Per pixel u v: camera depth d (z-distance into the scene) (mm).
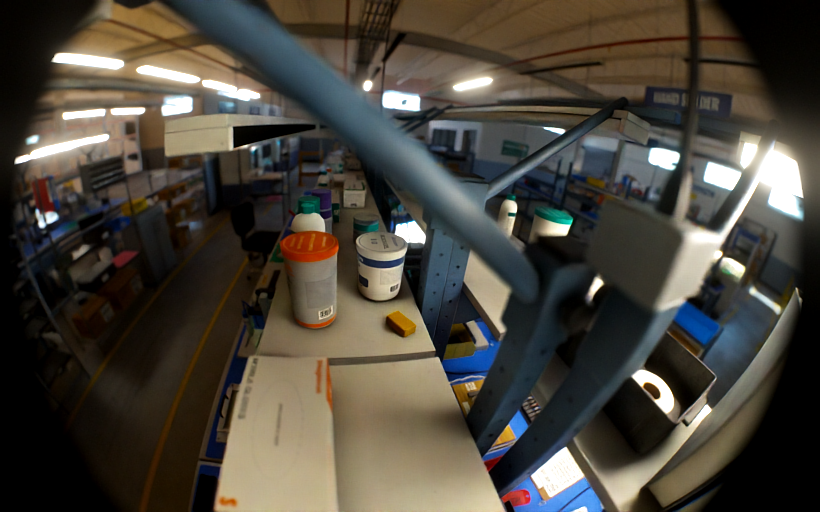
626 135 540
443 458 316
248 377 315
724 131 291
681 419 195
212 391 1644
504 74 8394
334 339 525
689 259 119
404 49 7151
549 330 247
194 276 2993
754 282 4445
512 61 5058
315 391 319
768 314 2872
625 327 190
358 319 593
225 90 9904
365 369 465
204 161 4533
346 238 986
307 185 7955
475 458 315
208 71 8386
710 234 128
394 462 306
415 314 631
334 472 270
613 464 231
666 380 340
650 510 151
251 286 3029
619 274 161
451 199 176
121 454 870
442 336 729
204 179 4615
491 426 335
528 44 4918
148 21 2834
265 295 1058
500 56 4967
